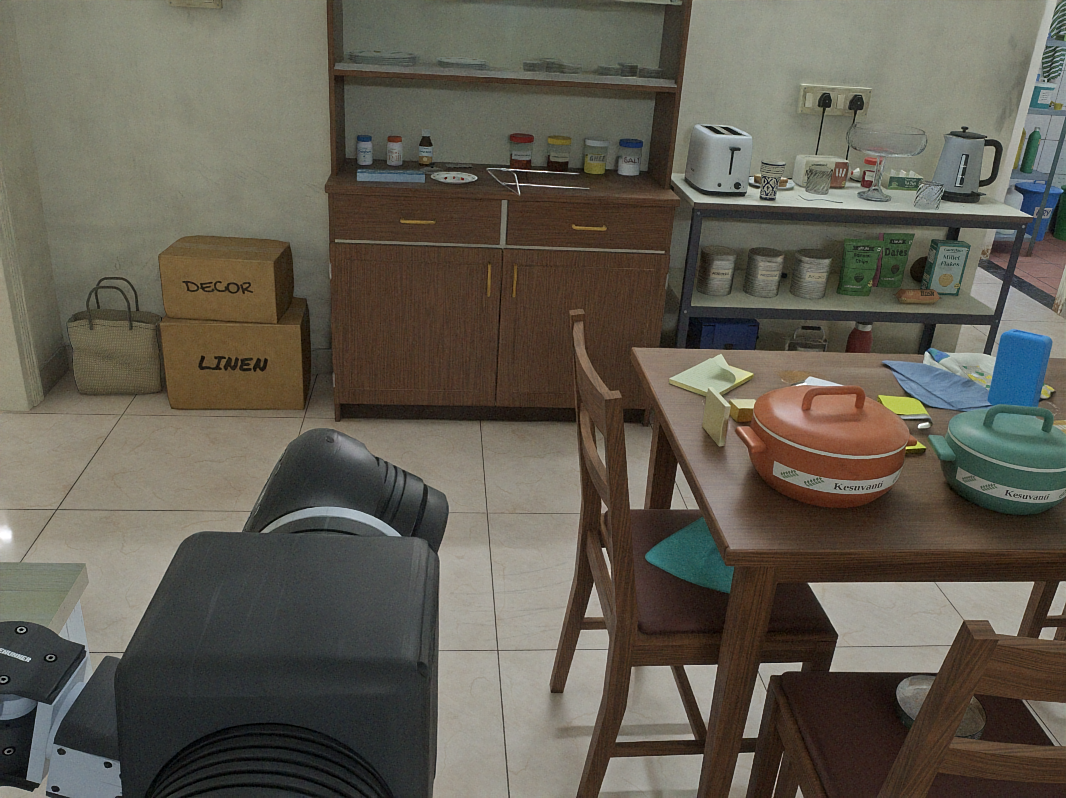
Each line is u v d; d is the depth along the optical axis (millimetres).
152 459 2953
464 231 2997
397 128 3245
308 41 3120
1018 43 3313
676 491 2969
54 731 612
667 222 3040
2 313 3046
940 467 1586
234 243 3262
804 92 3297
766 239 3545
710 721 1581
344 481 519
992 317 3271
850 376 1926
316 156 3280
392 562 416
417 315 3103
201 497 2770
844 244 3308
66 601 1069
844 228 3552
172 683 349
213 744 350
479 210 2972
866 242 3304
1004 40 3305
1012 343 1696
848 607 2472
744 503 1440
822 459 1385
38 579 1092
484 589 2450
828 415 1442
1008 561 1370
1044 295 5128
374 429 3229
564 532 2718
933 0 3228
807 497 1425
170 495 2770
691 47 3229
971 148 3182
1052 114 5510
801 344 3386
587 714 2064
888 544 1358
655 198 2989
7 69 2979
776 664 2250
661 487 2037
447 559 2562
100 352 3294
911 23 3255
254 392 3278
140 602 2317
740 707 1523
